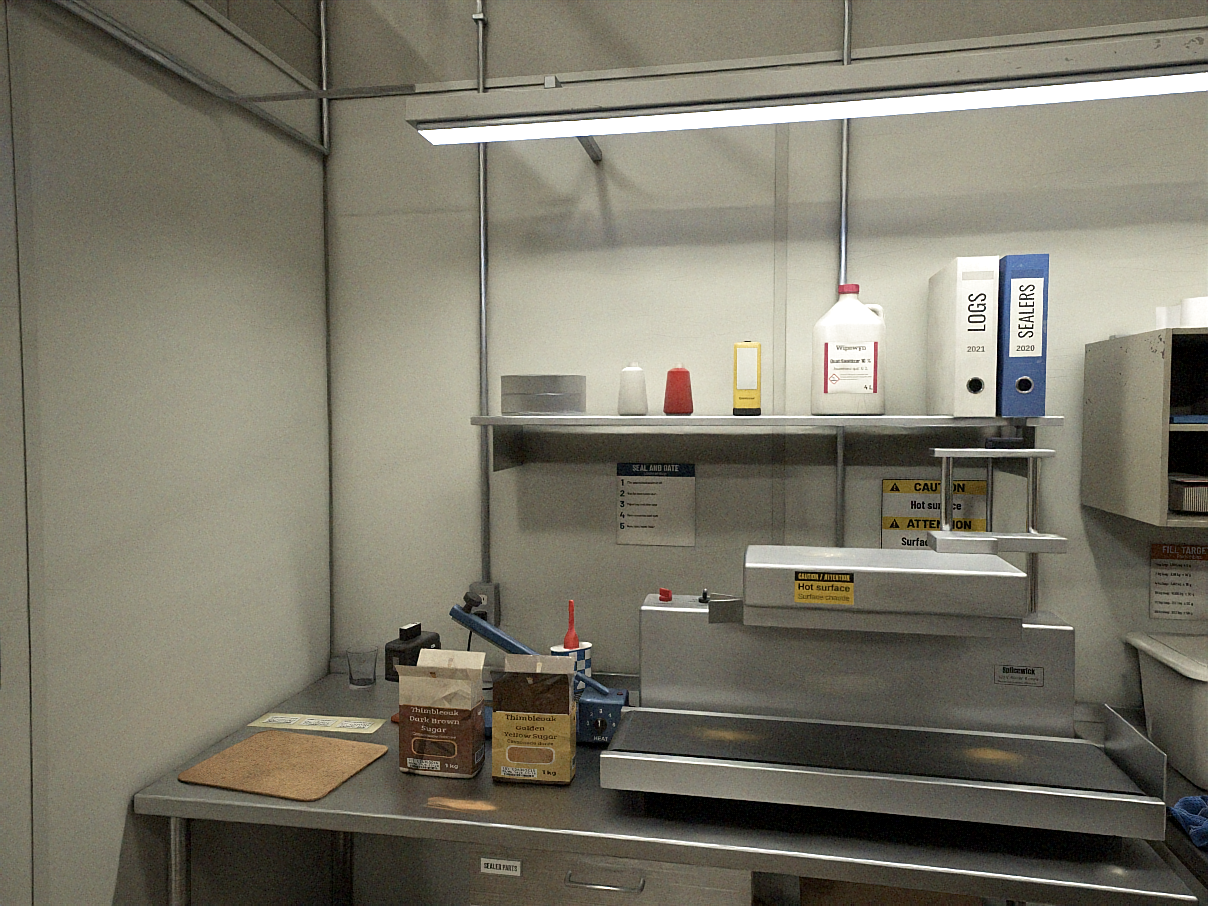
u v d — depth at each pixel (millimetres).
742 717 1704
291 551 2135
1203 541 1929
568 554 2204
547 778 1618
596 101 1640
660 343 2136
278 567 2078
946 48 1977
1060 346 1965
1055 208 1956
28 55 1379
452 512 2259
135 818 1620
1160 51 1459
